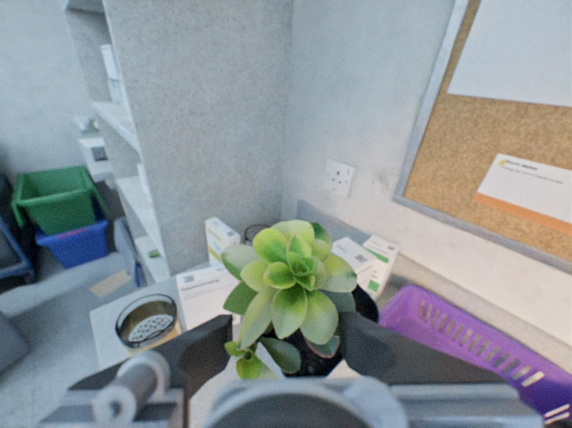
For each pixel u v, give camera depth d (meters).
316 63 0.608
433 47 0.420
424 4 0.412
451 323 0.515
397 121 0.500
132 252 1.510
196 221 0.687
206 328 0.137
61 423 0.072
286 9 0.601
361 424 0.054
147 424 0.072
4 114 1.691
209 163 0.638
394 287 0.600
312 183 0.741
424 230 0.522
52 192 1.943
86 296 1.605
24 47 1.628
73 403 0.080
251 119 0.666
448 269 0.507
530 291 0.414
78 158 2.054
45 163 1.933
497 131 0.380
